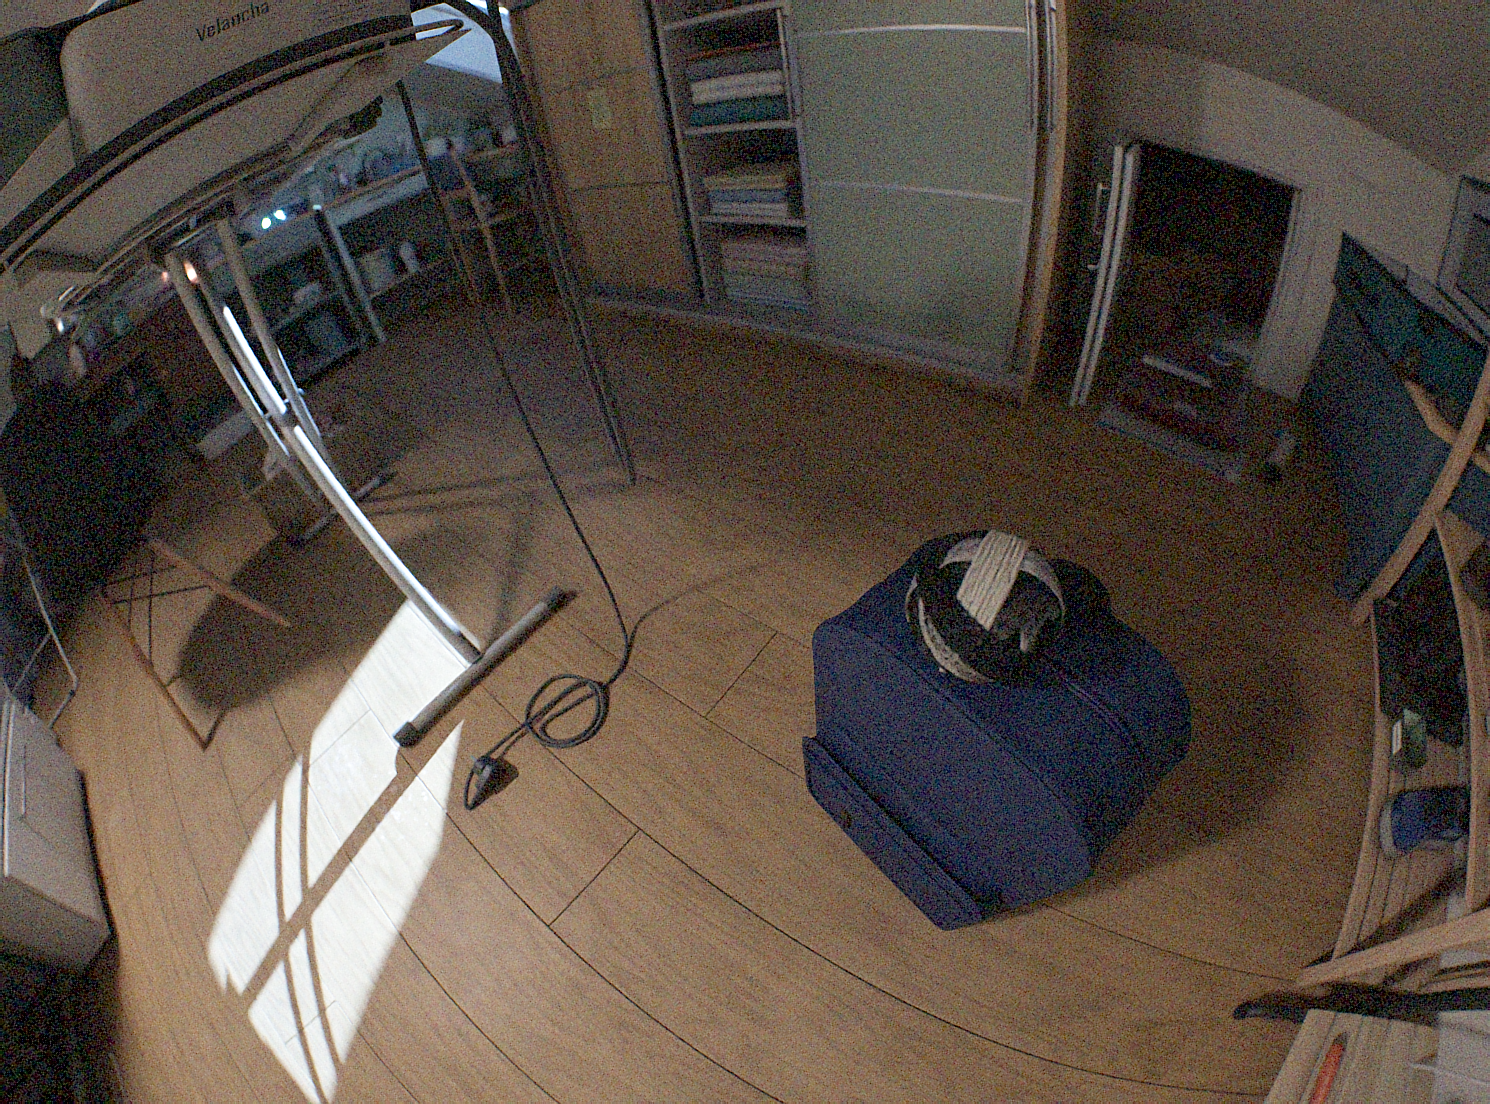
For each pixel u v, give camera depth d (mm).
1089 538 941
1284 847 441
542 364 1810
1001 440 1190
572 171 1695
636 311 1972
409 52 251
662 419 1424
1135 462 1078
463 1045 427
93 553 544
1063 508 1008
